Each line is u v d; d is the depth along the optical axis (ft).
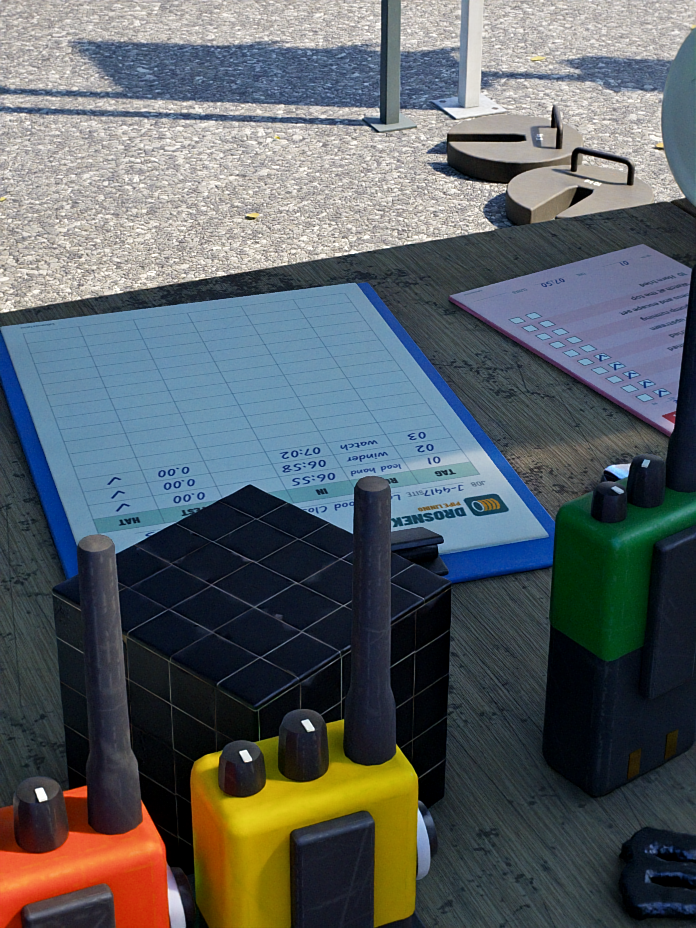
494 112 12.099
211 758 1.742
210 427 3.194
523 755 2.465
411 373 3.371
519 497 2.998
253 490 2.413
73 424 3.202
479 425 3.226
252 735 2.045
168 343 3.473
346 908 1.737
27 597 2.780
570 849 2.307
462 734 2.503
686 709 2.414
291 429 3.189
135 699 2.179
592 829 2.339
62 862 1.622
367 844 1.710
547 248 3.909
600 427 3.240
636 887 2.209
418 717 2.277
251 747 1.696
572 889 2.246
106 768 1.621
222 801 1.695
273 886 1.715
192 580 2.231
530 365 3.443
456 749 2.475
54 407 3.254
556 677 2.359
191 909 1.728
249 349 3.452
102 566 1.526
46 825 1.618
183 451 3.122
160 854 1.651
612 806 2.377
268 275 3.785
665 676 2.316
